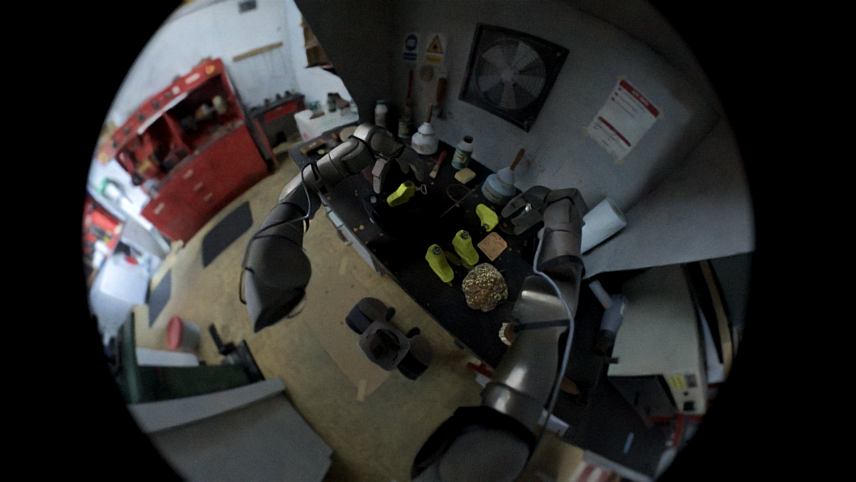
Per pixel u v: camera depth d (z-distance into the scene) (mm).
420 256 395
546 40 181
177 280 755
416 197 493
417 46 424
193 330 579
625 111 163
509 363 126
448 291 359
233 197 1408
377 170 340
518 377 107
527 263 420
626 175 254
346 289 1160
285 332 918
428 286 360
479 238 443
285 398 646
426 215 455
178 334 400
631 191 260
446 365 971
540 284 160
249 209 1397
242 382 549
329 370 853
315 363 858
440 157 608
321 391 763
